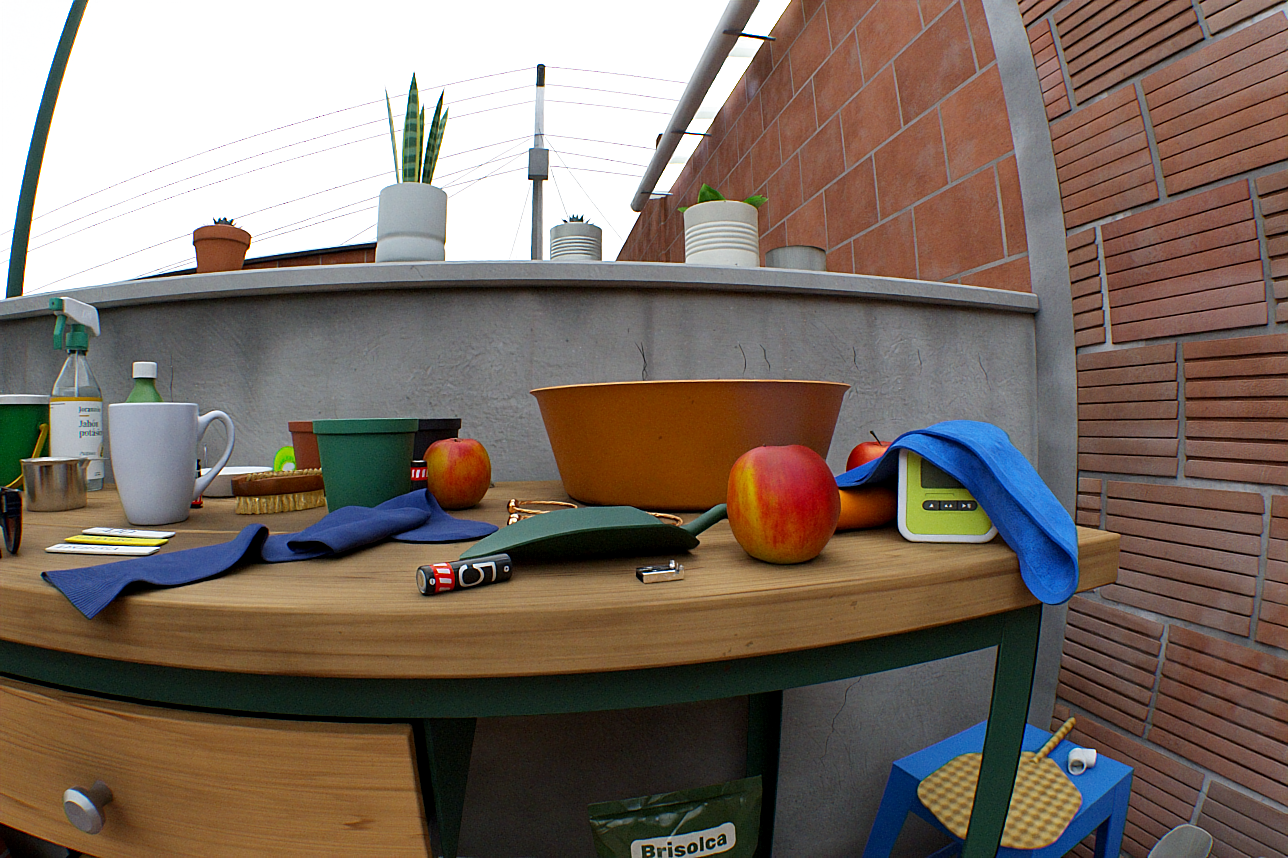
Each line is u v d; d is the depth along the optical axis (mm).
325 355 783
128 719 247
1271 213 483
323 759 268
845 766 928
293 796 265
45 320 690
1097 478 849
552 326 838
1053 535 283
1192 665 617
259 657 239
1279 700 453
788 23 1952
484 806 824
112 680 256
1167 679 660
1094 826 563
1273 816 403
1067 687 871
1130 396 773
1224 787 504
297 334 775
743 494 319
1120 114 716
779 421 499
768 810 836
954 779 685
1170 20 565
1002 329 974
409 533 409
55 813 231
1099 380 838
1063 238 894
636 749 865
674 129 2916
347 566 321
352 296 789
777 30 2055
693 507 510
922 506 359
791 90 1994
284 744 265
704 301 877
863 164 1575
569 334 842
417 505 449
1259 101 457
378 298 796
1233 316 571
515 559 332
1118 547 326
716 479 501
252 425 764
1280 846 372
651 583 297
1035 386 990
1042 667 943
